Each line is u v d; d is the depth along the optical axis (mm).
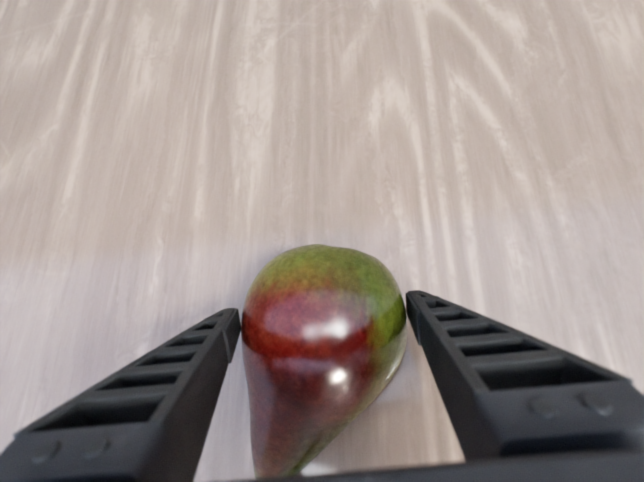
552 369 89
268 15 262
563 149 187
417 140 205
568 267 167
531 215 179
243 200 212
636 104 188
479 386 80
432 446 153
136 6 293
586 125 189
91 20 298
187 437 91
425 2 239
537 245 173
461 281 174
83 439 77
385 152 206
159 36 275
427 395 160
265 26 258
